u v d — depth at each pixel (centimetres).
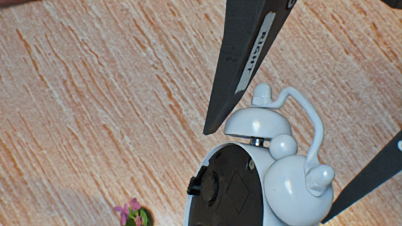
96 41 74.9
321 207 30.6
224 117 33.8
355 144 70.5
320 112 71.6
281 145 32.0
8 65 74.7
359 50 73.1
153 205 69.9
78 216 69.9
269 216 31.0
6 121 73.0
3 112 73.3
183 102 72.6
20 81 74.1
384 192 69.1
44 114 73.0
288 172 30.5
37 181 71.1
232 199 33.1
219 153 34.5
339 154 70.3
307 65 73.0
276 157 32.2
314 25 74.1
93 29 75.3
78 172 71.2
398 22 73.8
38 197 70.7
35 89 73.8
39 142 72.2
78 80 73.8
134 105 72.8
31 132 72.5
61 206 70.3
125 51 74.4
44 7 76.3
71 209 70.2
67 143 72.0
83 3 76.2
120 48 74.5
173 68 73.6
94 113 72.8
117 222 69.6
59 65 74.4
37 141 72.3
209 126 33.0
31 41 75.3
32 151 72.0
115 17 75.5
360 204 68.9
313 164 30.8
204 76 73.2
